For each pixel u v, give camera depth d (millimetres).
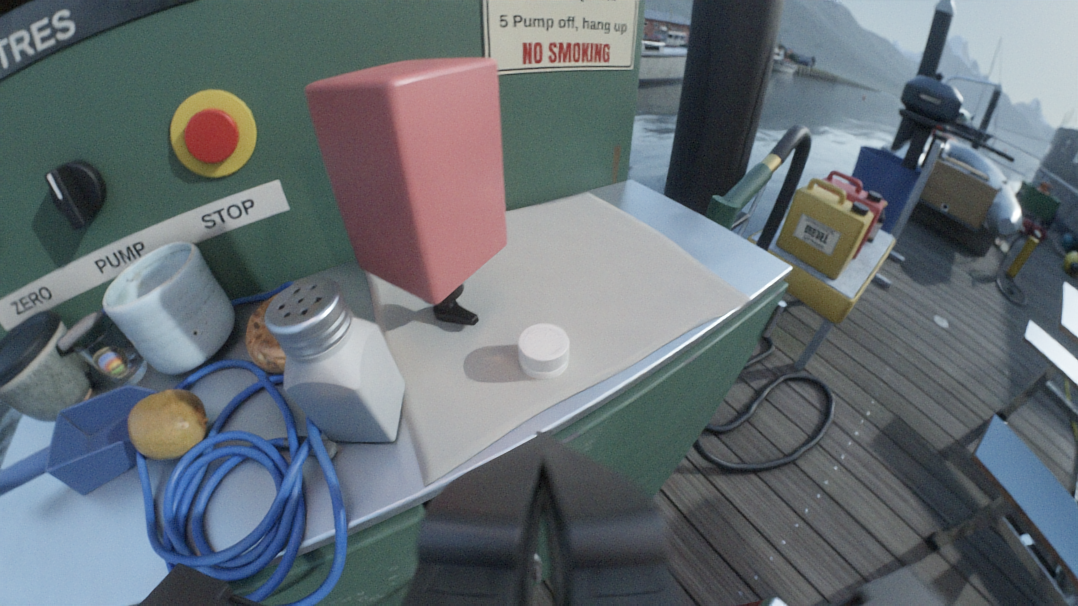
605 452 277
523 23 300
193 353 204
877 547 718
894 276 1854
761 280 318
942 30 3741
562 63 347
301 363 148
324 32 220
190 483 147
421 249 178
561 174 435
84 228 171
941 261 2032
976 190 1863
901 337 1417
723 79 1287
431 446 192
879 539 735
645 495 68
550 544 88
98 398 156
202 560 112
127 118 162
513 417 209
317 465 177
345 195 186
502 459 95
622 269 328
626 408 240
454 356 246
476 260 223
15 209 122
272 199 267
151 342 178
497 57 309
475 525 59
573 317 278
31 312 155
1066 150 3555
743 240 376
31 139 115
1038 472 418
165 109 178
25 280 144
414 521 173
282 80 223
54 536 93
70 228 162
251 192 253
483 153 192
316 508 157
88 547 100
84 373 175
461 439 196
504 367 239
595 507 64
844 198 1042
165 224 217
